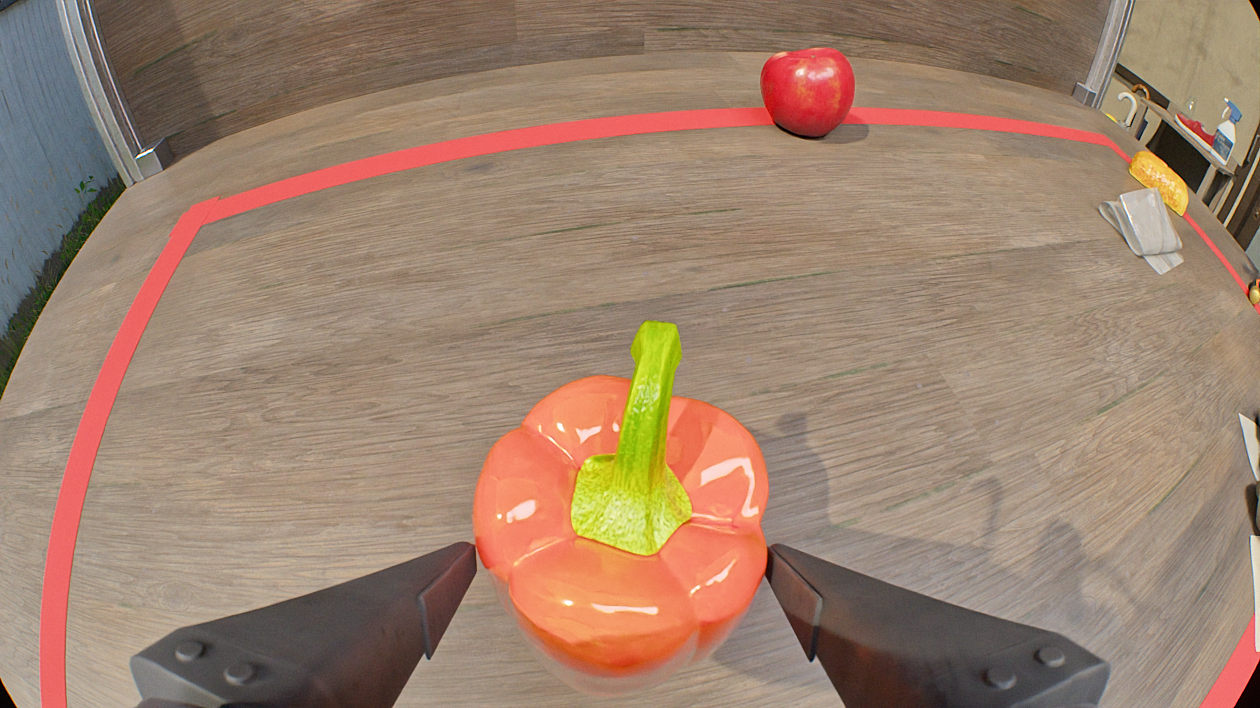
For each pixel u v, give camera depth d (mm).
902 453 205
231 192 378
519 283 279
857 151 393
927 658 53
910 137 422
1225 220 853
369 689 57
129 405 217
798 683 145
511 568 100
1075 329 254
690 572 97
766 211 326
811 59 349
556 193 340
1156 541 153
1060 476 188
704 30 542
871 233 312
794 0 522
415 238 310
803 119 377
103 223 380
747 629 160
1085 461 192
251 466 199
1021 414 214
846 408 222
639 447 102
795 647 154
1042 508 179
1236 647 83
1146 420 203
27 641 95
